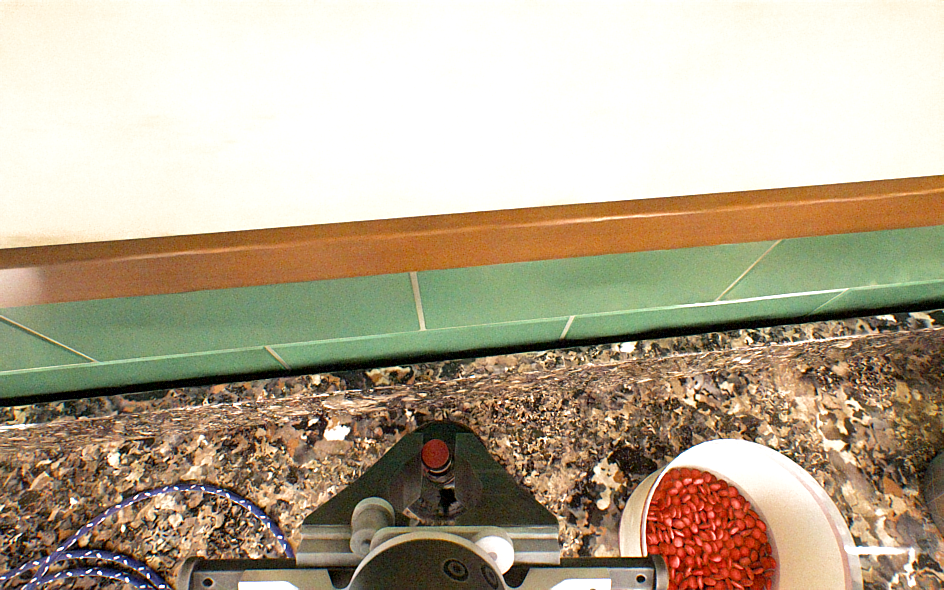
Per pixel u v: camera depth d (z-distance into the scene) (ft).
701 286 1.089
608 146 0.647
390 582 0.524
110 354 1.035
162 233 0.697
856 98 0.623
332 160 0.609
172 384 1.241
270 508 1.263
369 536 0.620
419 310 1.036
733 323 1.342
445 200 0.708
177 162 0.582
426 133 0.588
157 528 1.235
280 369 1.238
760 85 0.583
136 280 0.741
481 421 1.374
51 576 1.173
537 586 0.617
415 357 1.275
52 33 0.433
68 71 0.466
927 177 0.801
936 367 1.491
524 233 0.754
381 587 0.523
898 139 0.708
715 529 1.255
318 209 0.691
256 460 1.309
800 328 1.275
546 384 1.316
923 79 0.608
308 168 0.617
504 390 1.319
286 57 0.478
